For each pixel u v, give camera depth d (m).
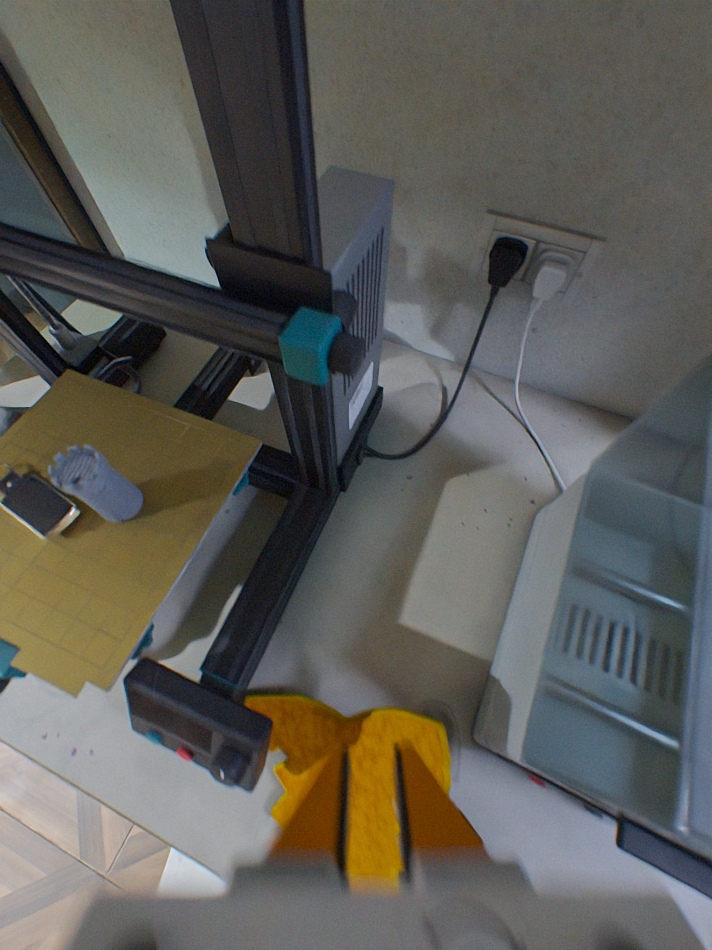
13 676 0.333
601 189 0.354
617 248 0.386
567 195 0.368
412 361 0.582
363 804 0.308
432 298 0.514
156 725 0.315
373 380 0.426
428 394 0.555
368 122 0.384
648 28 0.274
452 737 0.371
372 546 0.454
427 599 0.428
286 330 0.203
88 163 0.559
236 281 0.215
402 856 0.085
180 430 0.392
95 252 0.236
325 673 0.394
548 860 0.332
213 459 0.377
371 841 0.296
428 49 0.326
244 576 0.437
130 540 0.340
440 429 0.528
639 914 0.051
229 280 0.216
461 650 0.405
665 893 0.053
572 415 0.540
